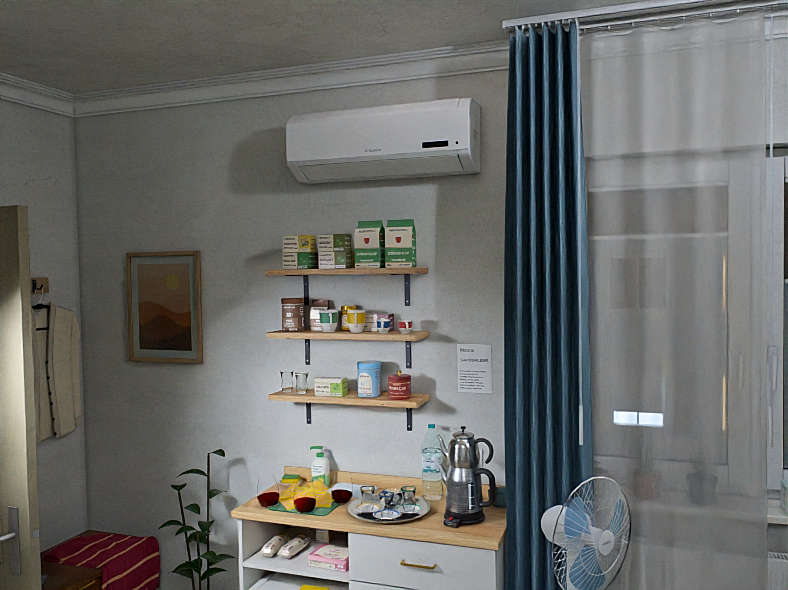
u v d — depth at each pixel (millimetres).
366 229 3003
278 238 3299
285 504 2944
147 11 2427
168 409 3552
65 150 3627
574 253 2561
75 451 3685
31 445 2209
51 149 3541
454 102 2806
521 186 2563
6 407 2211
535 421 2554
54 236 3558
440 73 2987
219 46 2820
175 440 3546
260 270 3339
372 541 2695
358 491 3066
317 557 2857
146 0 2328
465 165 2843
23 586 2218
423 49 2903
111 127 3602
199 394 3485
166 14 2458
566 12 2496
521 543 2607
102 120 3619
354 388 3197
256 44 2803
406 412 3116
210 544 3499
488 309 2971
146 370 3589
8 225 2178
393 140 2860
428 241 3049
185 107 3445
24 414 2187
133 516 3655
